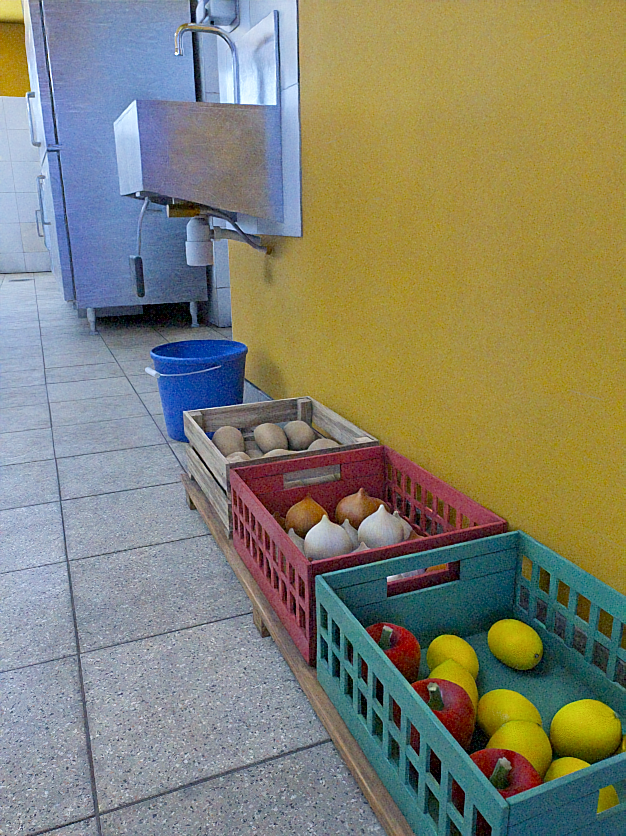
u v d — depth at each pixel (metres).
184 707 0.876
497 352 0.959
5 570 1.225
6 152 7.437
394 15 1.099
